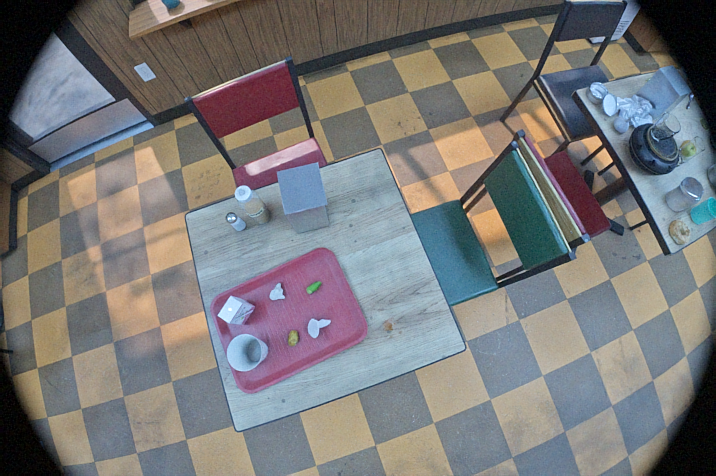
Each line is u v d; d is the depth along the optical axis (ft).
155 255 5.884
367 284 3.154
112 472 4.831
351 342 2.951
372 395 5.136
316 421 5.051
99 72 5.169
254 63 6.178
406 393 5.129
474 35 7.118
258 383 2.903
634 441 4.717
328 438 4.975
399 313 3.070
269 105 3.958
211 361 5.344
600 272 5.548
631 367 5.073
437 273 4.098
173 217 6.081
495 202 3.673
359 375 2.931
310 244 3.282
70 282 5.788
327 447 4.938
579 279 5.529
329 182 3.464
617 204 5.893
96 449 4.938
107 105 5.881
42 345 5.456
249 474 4.842
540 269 3.291
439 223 4.278
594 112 3.635
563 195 3.044
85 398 5.188
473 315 5.429
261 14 5.260
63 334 5.512
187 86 6.076
